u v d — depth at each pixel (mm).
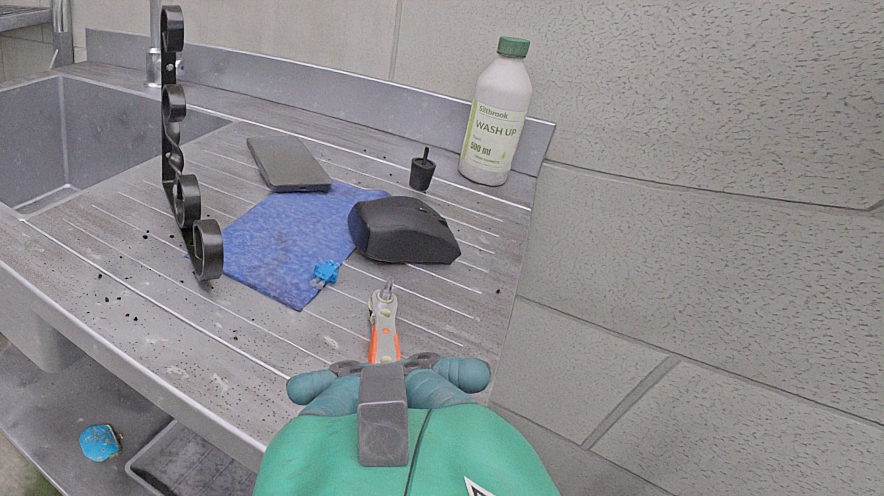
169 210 520
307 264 417
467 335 318
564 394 601
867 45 387
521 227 441
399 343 322
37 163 1077
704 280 474
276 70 811
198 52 921
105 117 989
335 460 125
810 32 395
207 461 910
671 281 489
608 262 520
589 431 595
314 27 749
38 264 441
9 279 439
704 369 501
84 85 1007
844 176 410
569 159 519
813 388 465
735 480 525
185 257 442
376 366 142
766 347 469
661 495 572
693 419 523
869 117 396
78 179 1119
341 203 510
